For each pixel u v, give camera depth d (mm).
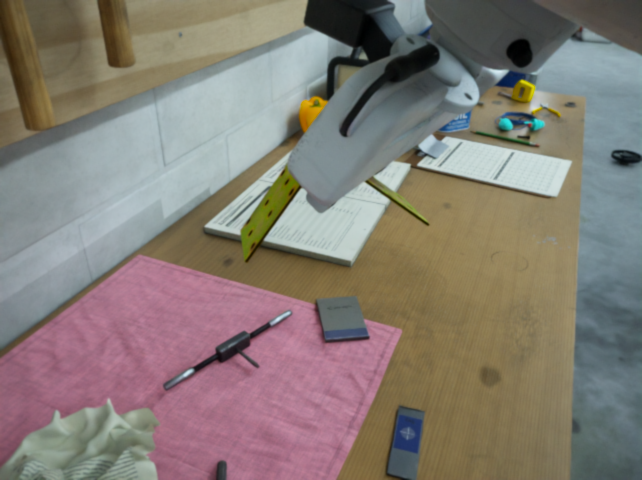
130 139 842
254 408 627
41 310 757
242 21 982
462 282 849
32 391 643
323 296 810
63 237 764
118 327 740
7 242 682
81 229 789
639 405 1821
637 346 2064
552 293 831
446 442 596
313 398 641
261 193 1066
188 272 853
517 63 271
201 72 970
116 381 658
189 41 855
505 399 650
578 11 174
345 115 264
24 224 698
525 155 1281
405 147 353
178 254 898
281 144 1319
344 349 713
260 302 792
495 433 608
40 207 715
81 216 786
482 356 710
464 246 940
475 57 293
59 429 567
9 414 615
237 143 1143
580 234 2761
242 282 836
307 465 565
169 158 940
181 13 823
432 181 1160
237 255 899
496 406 640
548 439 603
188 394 642
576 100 1668
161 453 574
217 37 922
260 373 673
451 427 613
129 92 758
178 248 913
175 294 805
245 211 1002
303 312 775
